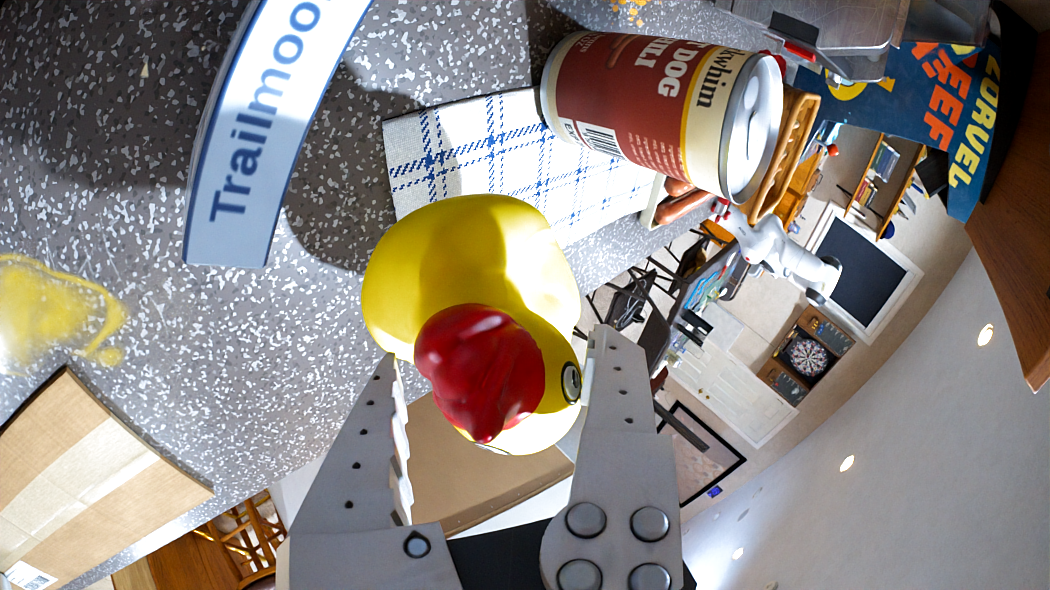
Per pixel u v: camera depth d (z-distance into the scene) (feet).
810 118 1.683
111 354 0.321
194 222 0.172
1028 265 0.459
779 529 8.341
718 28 0.893
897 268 7.723
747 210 1.756
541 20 0.551
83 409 0.281
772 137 0.563
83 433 0.285
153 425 0.428
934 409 4.539
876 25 0.444
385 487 0.215
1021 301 0.474
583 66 0.556
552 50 0.601
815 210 9.294
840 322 9.896
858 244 8.589
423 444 3.235
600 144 0.634
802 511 7.864
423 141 0.559
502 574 0.164
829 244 9.410
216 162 0.165
